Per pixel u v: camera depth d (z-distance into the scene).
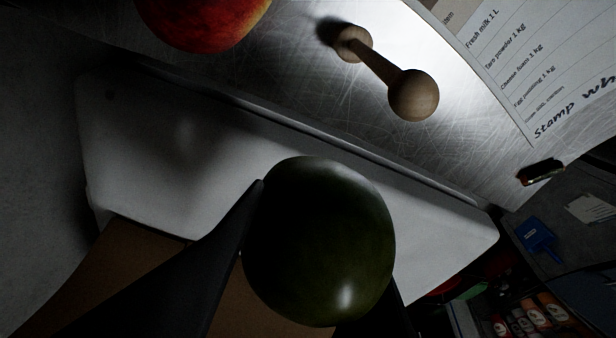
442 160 0.191
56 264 0.291
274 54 0.144
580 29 0.121
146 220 0.242
